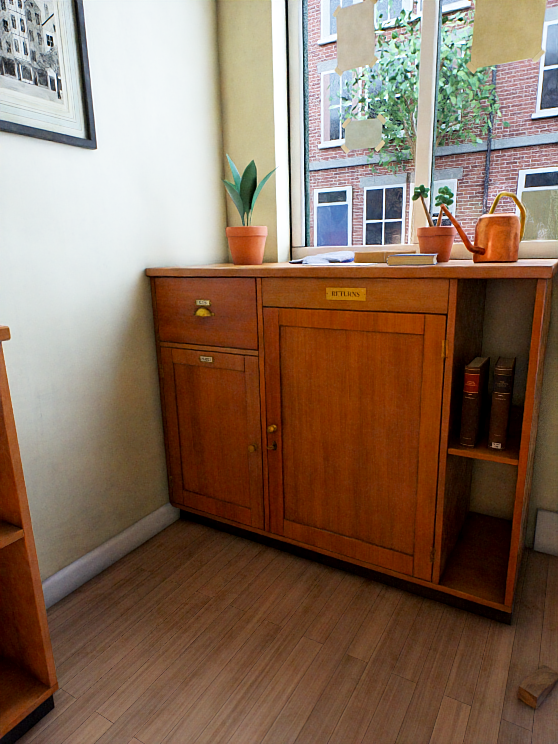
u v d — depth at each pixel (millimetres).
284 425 1590
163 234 1777
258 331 1551
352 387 1436
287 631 1387
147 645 1349
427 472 1368
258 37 1836
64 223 1432
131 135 1608
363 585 1569
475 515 1792
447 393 1290
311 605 1486
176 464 1880
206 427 1768
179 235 1849
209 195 1973
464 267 1183
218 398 1708
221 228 2060
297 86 1915
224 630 1396
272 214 1970
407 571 1470
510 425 1480
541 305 1134
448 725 1103
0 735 1021
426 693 1183
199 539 1842
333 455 1521
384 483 1452
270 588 1565
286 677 1237
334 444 1510
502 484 1745
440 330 1263
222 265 1785
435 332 1271
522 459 1231
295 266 1470
